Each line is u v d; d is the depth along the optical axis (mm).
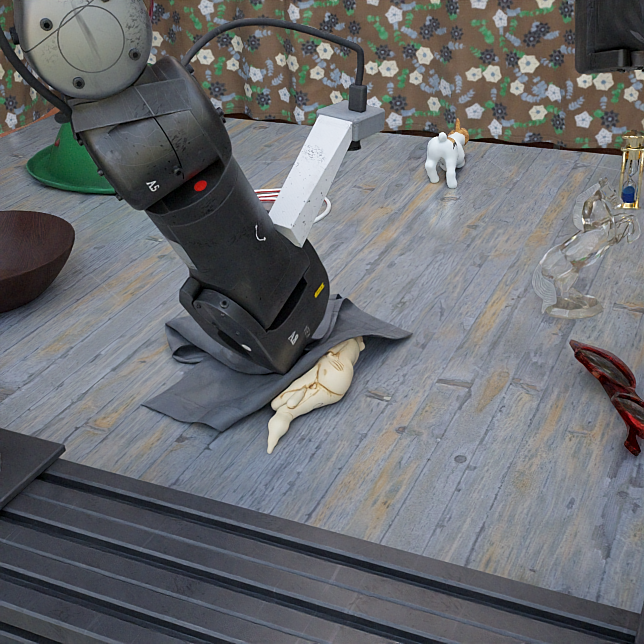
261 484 666
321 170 656
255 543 553
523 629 489
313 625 497
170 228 593
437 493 650
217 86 1437
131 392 777
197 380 779
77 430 732
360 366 798
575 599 505
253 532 567
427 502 642
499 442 698
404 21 1285
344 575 528
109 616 508
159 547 554
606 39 660
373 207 1104
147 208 588
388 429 717
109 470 687
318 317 741
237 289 642
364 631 493
